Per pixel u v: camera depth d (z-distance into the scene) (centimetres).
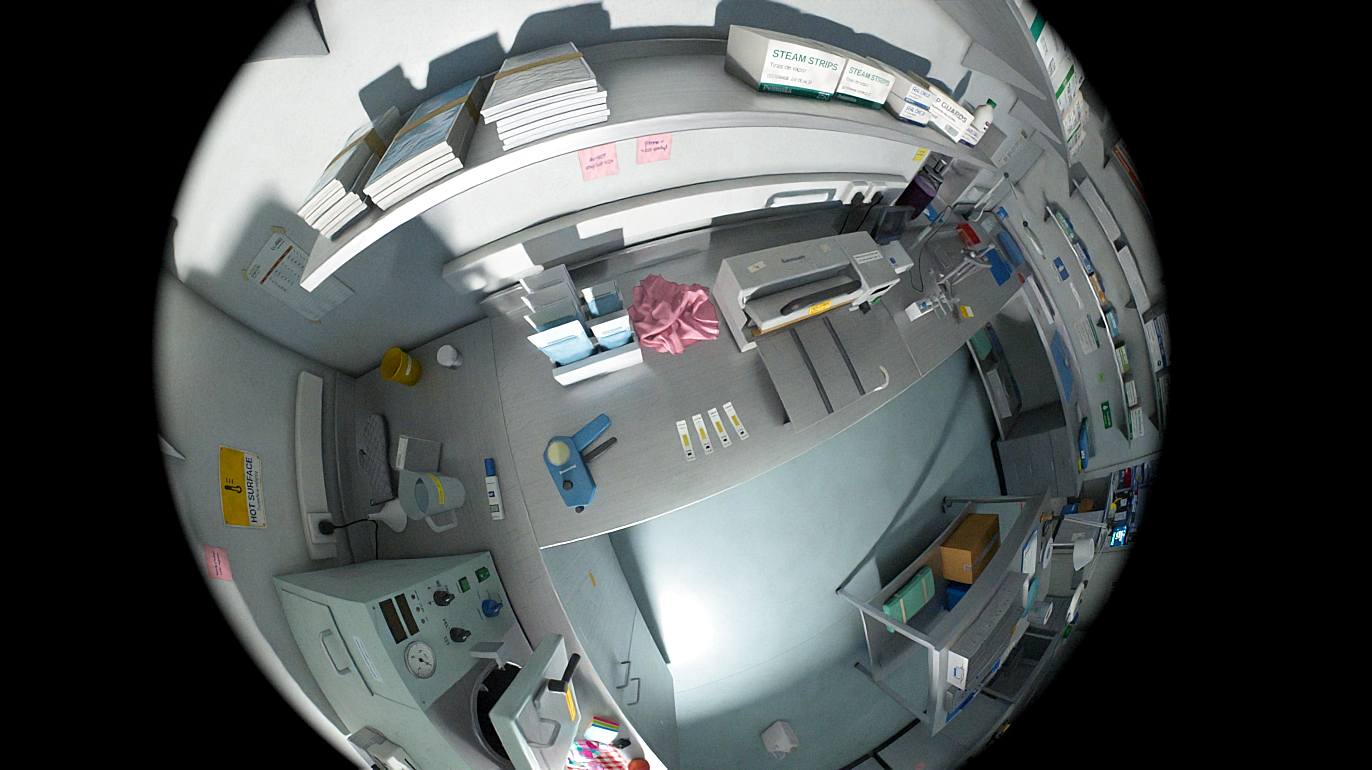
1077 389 68.5
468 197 44.1
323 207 13.8
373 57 11.9
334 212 15.4
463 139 19.2
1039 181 65.6
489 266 58.0
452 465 62.9
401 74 17.4
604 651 58.3
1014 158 62.0
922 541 126.4
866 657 96.8
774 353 67.5
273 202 15.1
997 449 139.0
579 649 47.3
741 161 60.0
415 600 26.0
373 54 11.5
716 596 124.2
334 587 18.6
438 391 69.9
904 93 24.6
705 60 30.4
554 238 59.2
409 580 29.9
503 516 58.3
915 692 67.0
